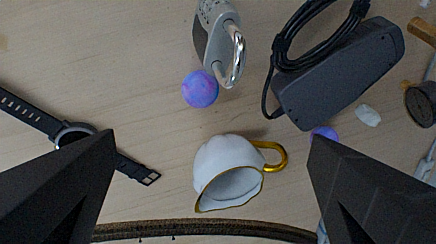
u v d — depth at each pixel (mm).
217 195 362
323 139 72
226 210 463
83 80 278
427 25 294
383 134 431
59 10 234
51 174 52
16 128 293
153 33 264
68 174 57
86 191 64
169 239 483
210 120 342
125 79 287
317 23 292
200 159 318
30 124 283
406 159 492
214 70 223
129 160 347
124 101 302
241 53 187
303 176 451
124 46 266
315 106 324
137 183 382
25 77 262
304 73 294
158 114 322
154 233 450
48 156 59
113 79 284
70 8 235
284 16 280
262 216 498
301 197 488
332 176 67
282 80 307
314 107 324
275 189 456
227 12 206
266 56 304
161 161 367
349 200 59
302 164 431
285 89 300
